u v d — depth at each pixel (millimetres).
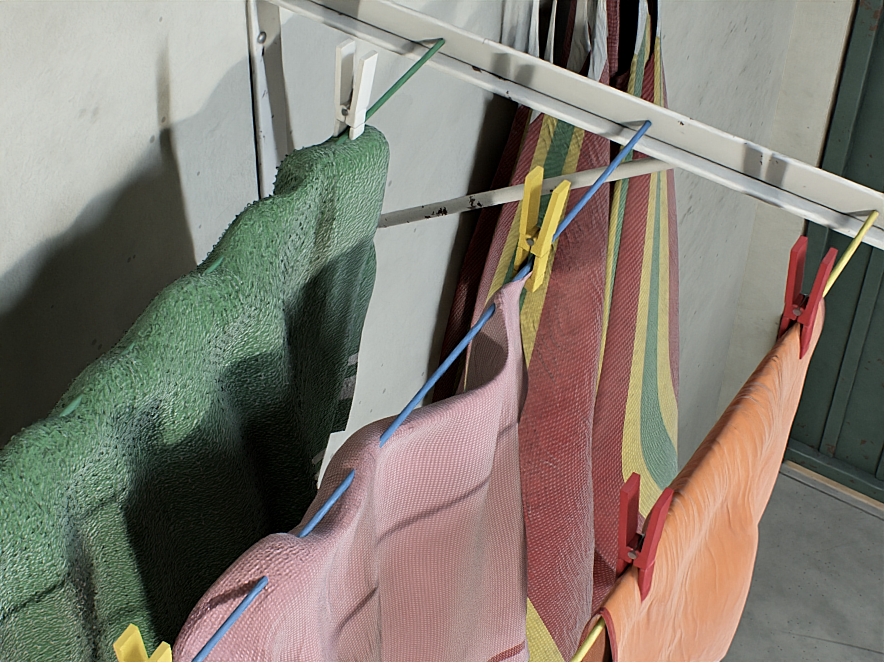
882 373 2706
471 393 911
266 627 830
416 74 1429
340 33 1291
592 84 1061
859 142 2460
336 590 900
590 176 1106
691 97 2105
